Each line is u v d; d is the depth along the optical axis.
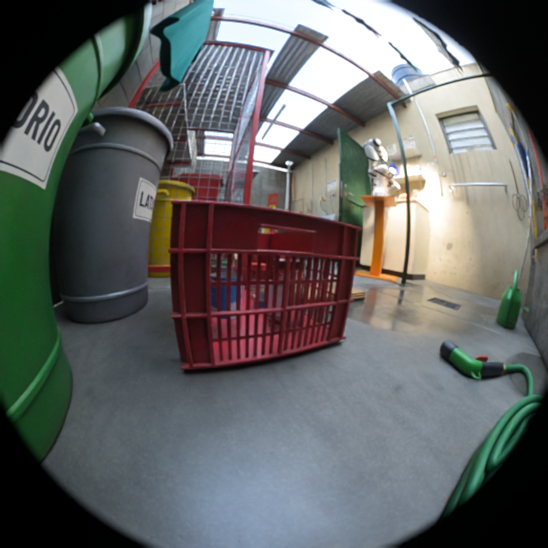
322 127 2.542
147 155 0.303
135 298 0.380
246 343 0.248
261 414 0.162
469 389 0.106
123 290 0.335
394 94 1.016
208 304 0.207
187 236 0.190
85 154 0.161
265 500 0.054
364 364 0.257
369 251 1.937
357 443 0.109
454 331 0.313
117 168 0.240
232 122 1.638
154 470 0.058
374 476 0.061
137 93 0.377
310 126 2.576
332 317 0.304
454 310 0.492
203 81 0.835
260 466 0.092
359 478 0.064
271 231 0.962
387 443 0.096
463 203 0.954
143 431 0.097
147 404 0.137
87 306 0.251
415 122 1.156
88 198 0.207
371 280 1.240
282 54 0.866
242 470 0.086
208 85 0.909
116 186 0.256
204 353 0.224
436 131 0.928
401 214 1.445
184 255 0.193
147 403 0.139
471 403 0.079
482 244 0.805
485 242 0.764
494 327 0.244
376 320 0.457
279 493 0.062
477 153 0.529
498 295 0.614
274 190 4.809
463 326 0.329
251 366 0.258
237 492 0.060
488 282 0.750
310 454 0.105
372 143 1.195
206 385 0.200
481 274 0.840
